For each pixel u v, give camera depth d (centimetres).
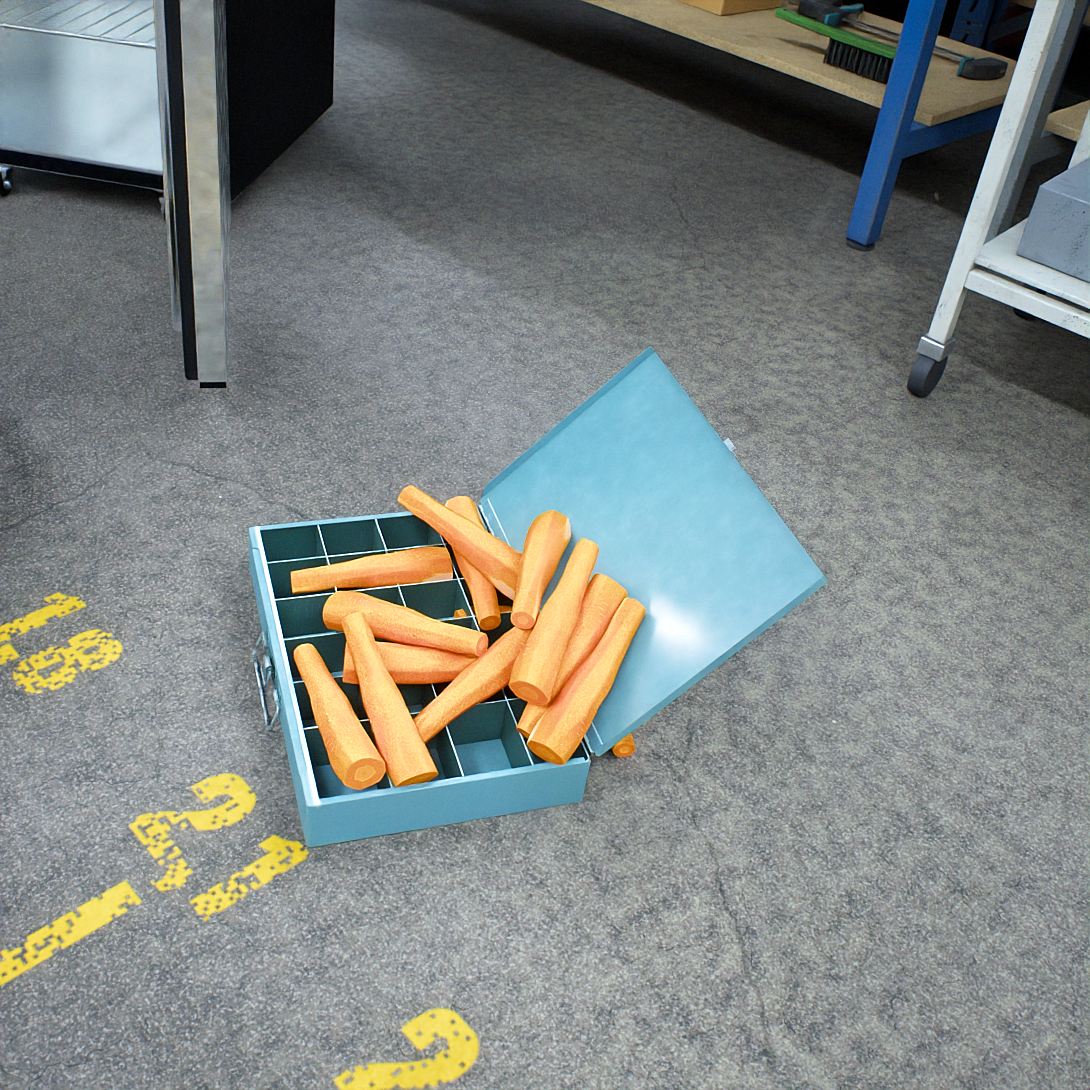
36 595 124.1
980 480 156.7
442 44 290.5
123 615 122.9
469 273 192.0
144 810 103.7
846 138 261.1
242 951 93.7
